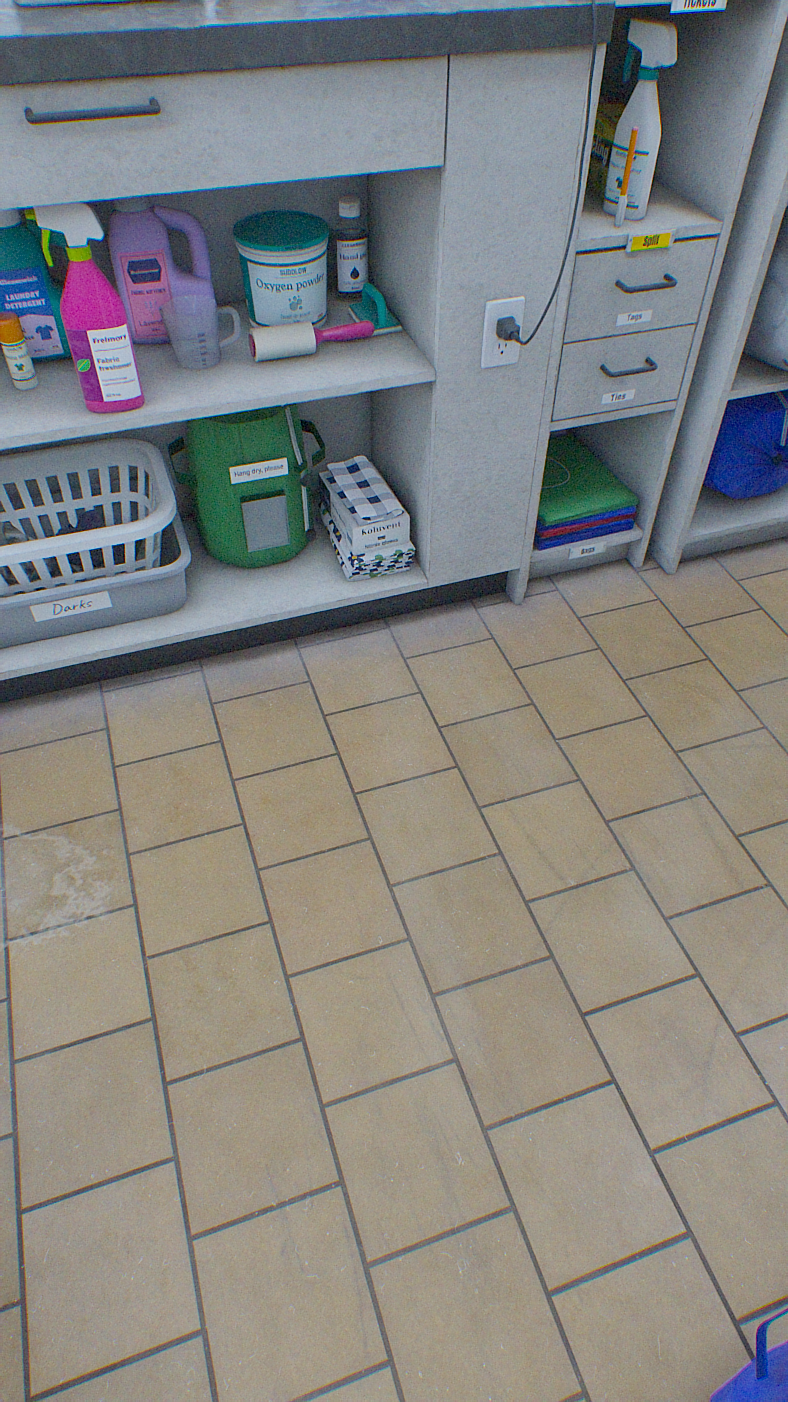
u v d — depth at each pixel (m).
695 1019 1.328
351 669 1.830
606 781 1.636
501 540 1.821
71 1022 1.315
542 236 1.395
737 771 1.655
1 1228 1.131
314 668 1.831
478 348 1.496
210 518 1.777
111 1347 1.048
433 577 1.830
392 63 1.163
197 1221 1.139
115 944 1.402
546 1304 1.081
